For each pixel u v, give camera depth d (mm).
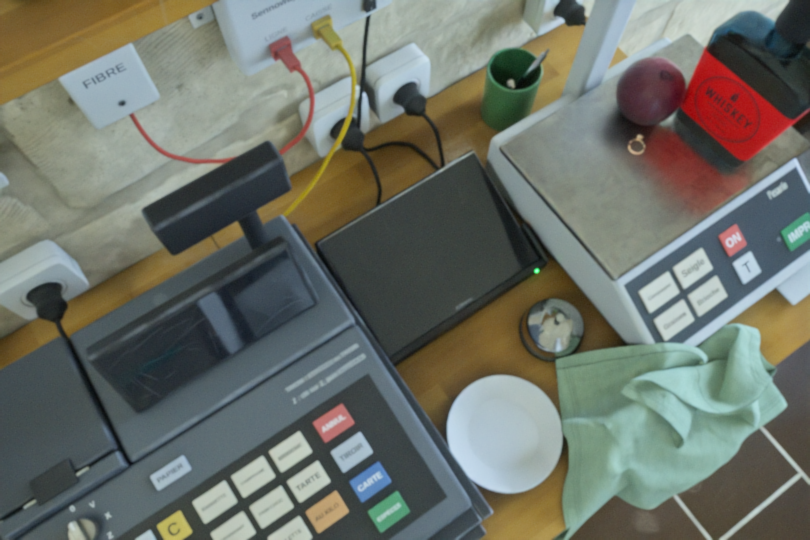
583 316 866
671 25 1347
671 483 769
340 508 636
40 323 866
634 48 1328
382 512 639
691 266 798
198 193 564
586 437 761
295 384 660
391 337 825
